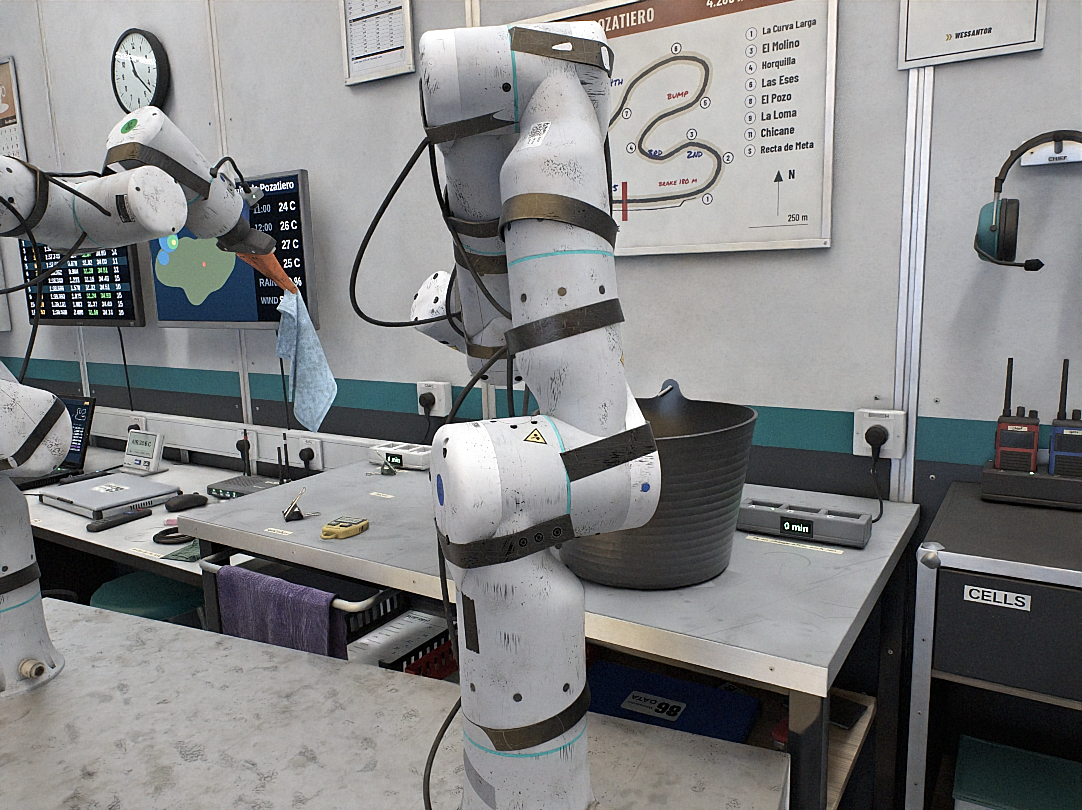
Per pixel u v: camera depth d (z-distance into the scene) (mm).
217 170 1233
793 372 1545
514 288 755
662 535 1063
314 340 1471
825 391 1517
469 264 918
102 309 2682
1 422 1022
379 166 2035
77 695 1108
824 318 1497
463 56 745
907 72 1359
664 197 1620
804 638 945
